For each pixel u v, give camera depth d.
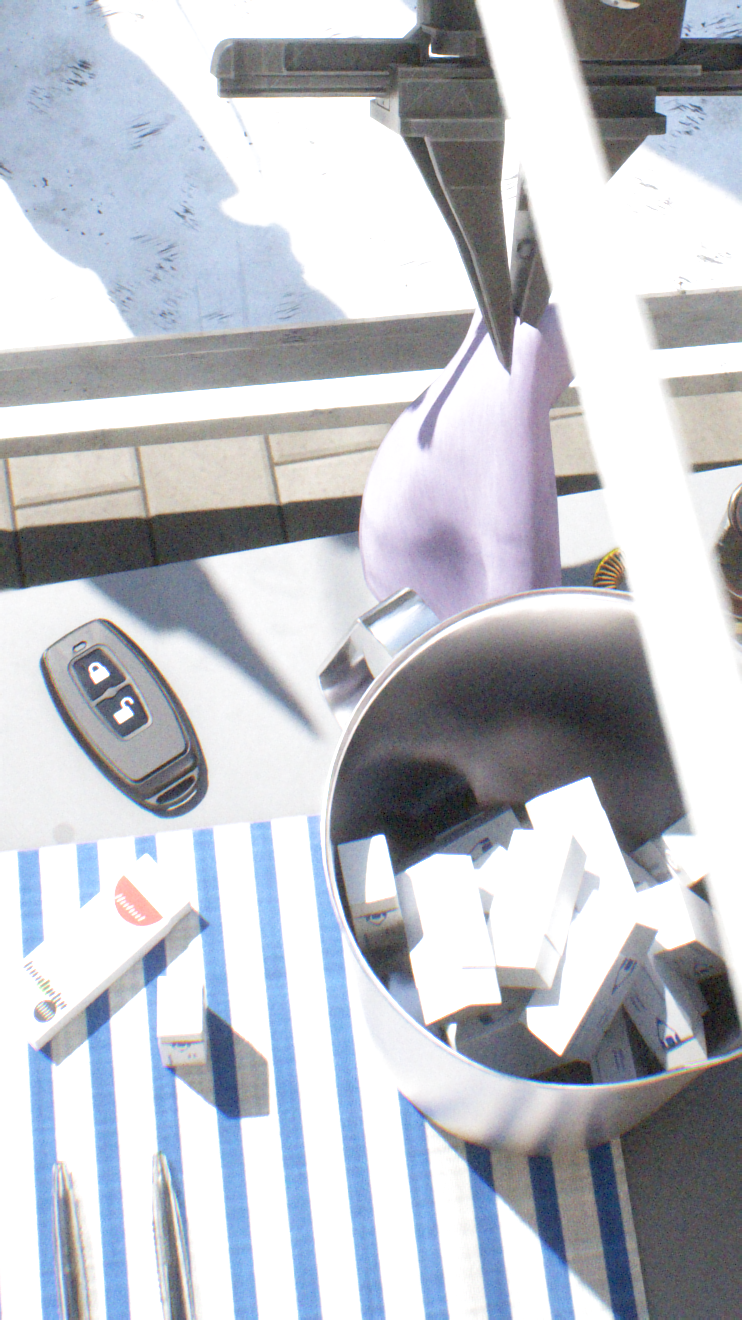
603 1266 0.812
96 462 2.025
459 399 0.784
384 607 0.753
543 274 0.742
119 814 0.876
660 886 0.760
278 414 1.906
